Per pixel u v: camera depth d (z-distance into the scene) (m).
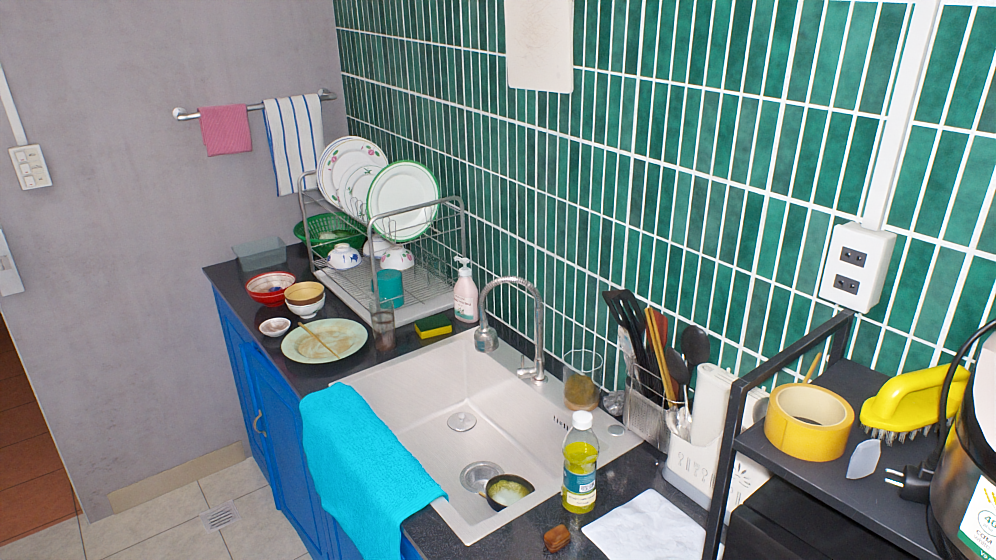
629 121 1.281
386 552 1.313
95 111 1.921
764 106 1.041
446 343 1.783
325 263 2.275
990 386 0.589
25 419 2.899
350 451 1.395
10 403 3.007
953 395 0.843
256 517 2.363
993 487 0.555
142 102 1.985
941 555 0.672
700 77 1.122
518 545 1.172
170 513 2.388
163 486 2.460
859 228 0.952
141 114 1.995
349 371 1.677
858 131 0.935
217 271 2.233
